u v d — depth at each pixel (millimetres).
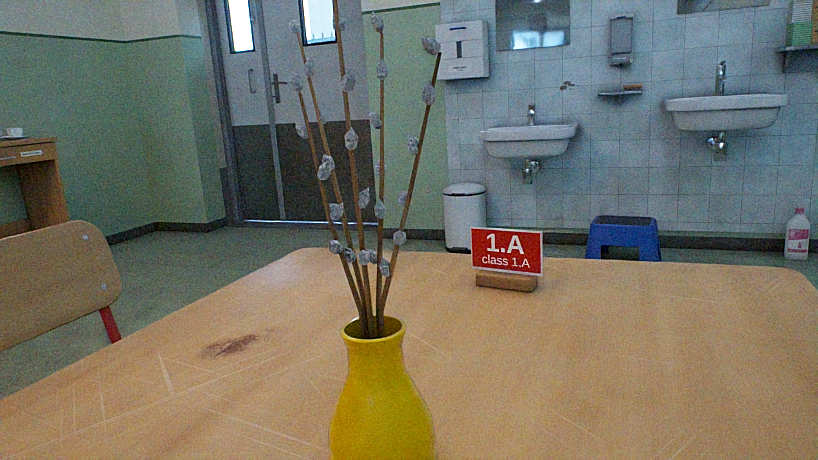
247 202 4478
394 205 3642
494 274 780
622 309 683
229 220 4455
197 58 4089
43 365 2132
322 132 352
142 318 2552
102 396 552
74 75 3731
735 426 442
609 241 2806
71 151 3722
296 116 4149
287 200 4341
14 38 3363
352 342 333
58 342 2341
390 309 730
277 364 596
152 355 638
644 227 2731
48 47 3560
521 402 495
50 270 910
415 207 3593
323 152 4137
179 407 523
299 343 645
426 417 353
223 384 561
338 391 533
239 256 3499
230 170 4401
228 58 4241
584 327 639
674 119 2691
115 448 465
